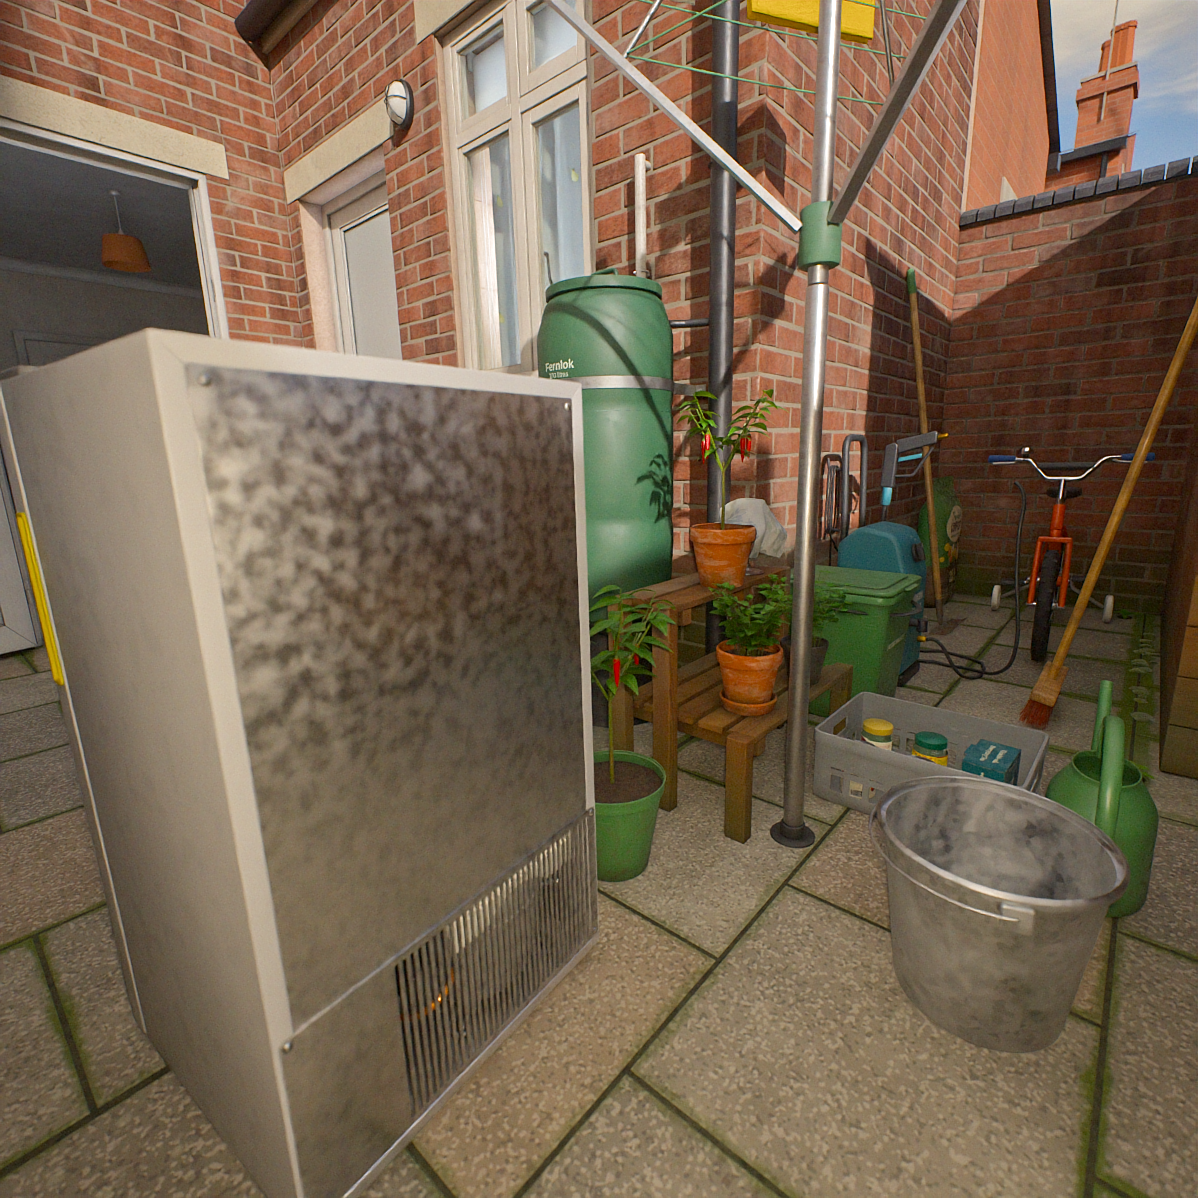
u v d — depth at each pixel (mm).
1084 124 9426
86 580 606
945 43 2548
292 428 508
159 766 584
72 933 1046
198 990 650
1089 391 2825
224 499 472
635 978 929
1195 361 2586
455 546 660
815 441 1078
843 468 2021
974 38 2826
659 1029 847
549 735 824
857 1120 725
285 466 507
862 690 1716
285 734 531
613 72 1858
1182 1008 857
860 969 935
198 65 2910
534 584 768
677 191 1791
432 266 2566
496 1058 811
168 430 438
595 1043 828
